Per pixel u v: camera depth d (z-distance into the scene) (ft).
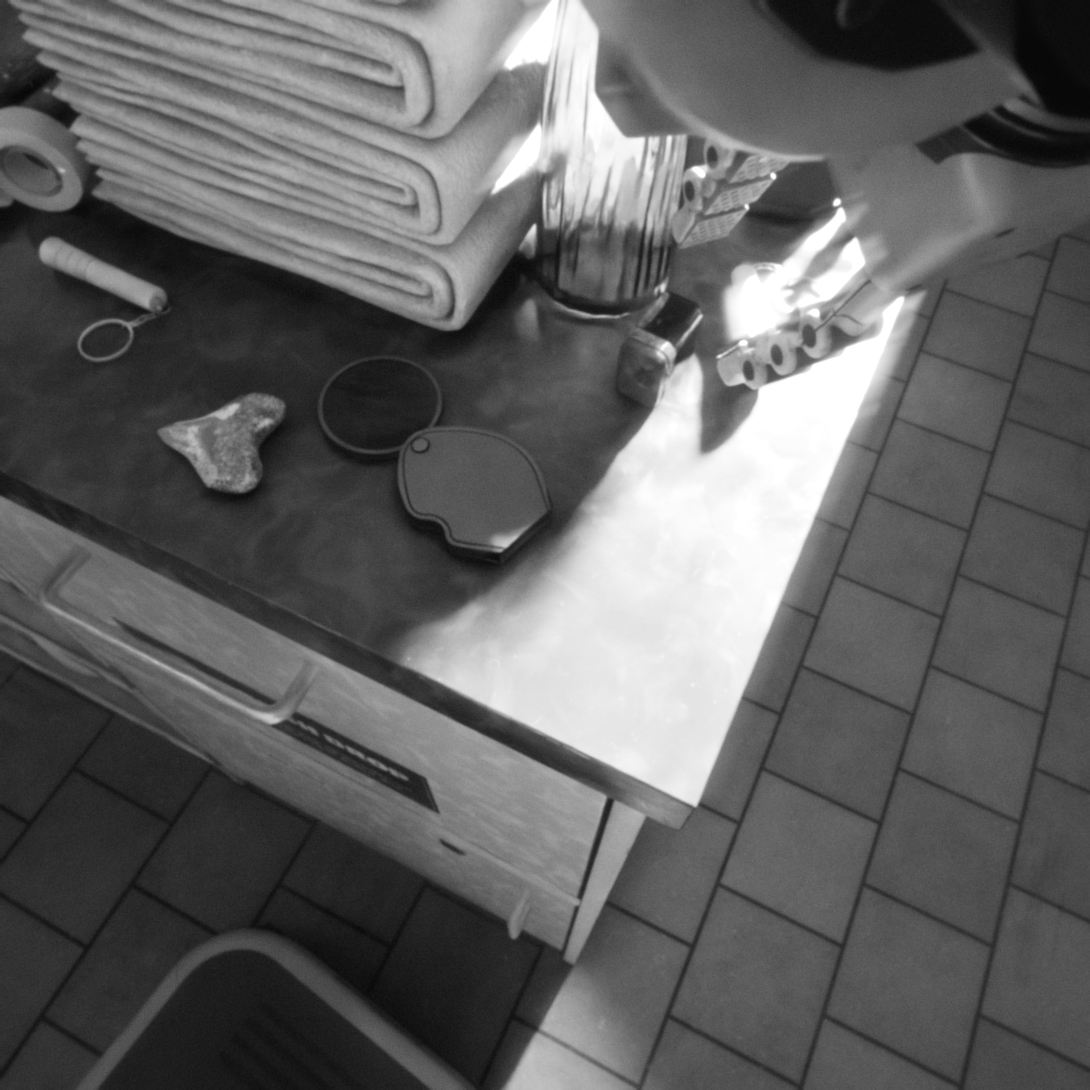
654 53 0.254
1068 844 4.616
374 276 1.555
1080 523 5.566
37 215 1.747
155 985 4.246
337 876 4.497
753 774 4.774
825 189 1.713
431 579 1.366
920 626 5.210
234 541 1.395
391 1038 3.460
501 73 1.384
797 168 1.675
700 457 1.483
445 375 1.562
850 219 0.751
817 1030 4.188
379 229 1.475
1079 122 0.575
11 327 1.605
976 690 5.021
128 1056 3.412
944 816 4.678
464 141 1.322
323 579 1.364
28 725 4.859
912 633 5.188
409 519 1.413
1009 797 4.730
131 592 2.013
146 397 1.531
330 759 2.633
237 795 4.688
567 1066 4.104
